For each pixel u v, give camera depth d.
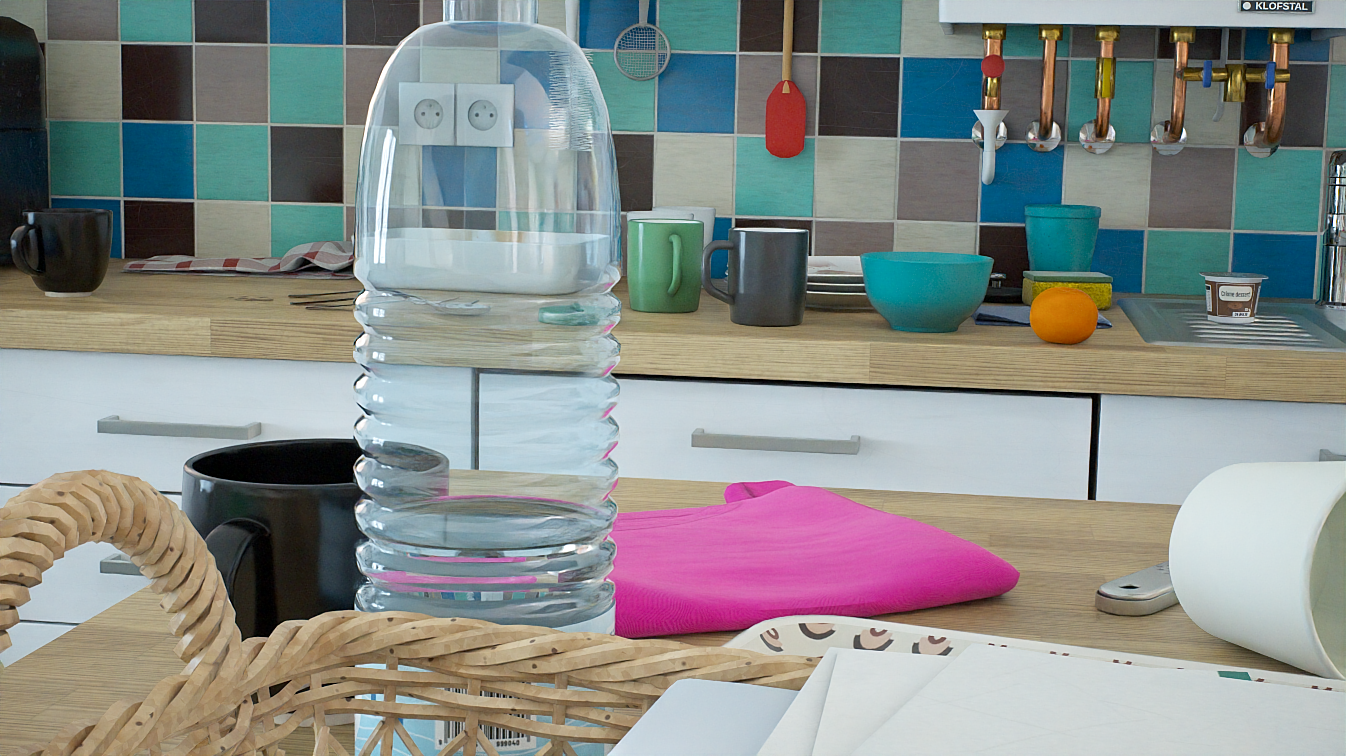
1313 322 2.178
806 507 1.026
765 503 1.047
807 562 0.910
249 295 2.196
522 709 0.516
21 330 2.014
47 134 2.632
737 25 2.474
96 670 0.769
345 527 0.674
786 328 1.983
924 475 1.913
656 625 0.822
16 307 2.029
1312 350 1.886
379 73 2.551
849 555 0.914
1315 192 2.394
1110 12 2.041
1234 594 0.787
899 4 2.439
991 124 2.295
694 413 1.939
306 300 2.156
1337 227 2.244
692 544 0.942
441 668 0.522
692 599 0.832
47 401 2.041
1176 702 0.449
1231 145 2.403
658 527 1.018
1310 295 2.411
